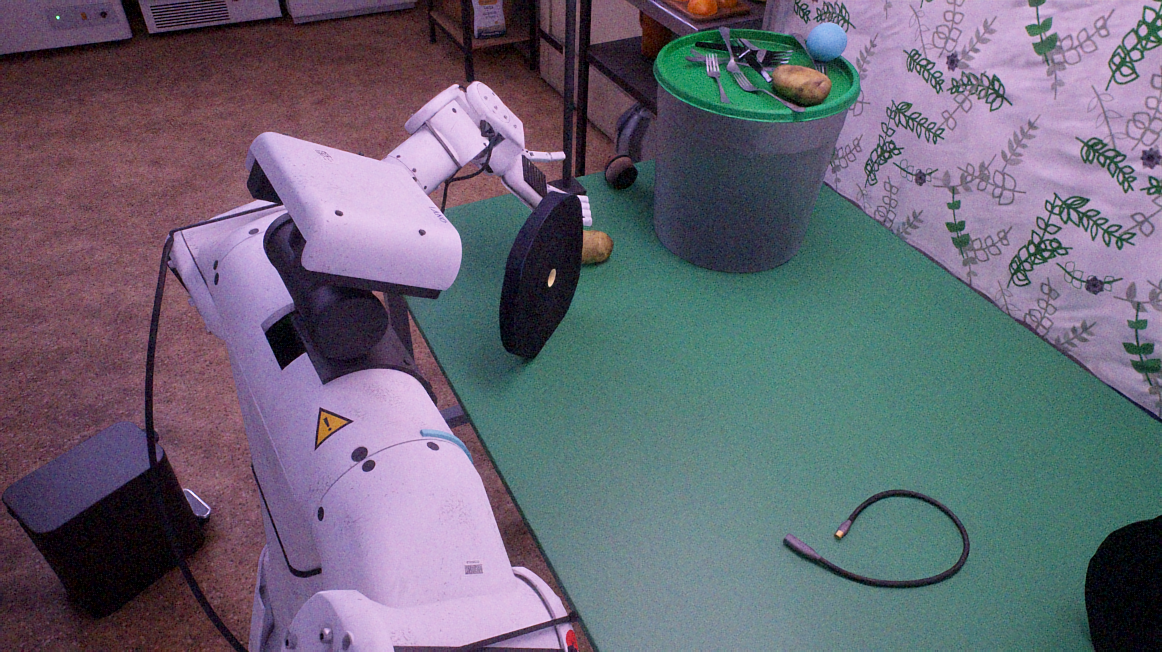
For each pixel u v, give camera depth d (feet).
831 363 4.056
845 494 3.435
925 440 3.686
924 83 4.490
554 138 10.836
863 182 5.133
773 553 3.199
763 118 3.872
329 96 11.526
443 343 4.062
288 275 1.654
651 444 3.605
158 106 11.081
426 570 1.401
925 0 4.340
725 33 4.524
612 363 3.996
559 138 10.842
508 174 4.052
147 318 7.775
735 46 4.435
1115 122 3.638
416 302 4.300
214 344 7.533
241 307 1.867
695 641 2.908
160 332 7.631
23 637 5.353
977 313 4.405
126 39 12.730
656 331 4.193
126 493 5.152
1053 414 3.843
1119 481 3.549
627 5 9.549
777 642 2.918
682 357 4.048
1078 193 3.879
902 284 4.580
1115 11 3.515
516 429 3.643
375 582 1.354
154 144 10.296
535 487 3.401
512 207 5.042
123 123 10.677
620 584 3.069
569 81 4.692
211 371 7.264
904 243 4.895
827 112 3.935
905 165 4.775
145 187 9.527
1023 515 3.389
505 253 4.668
